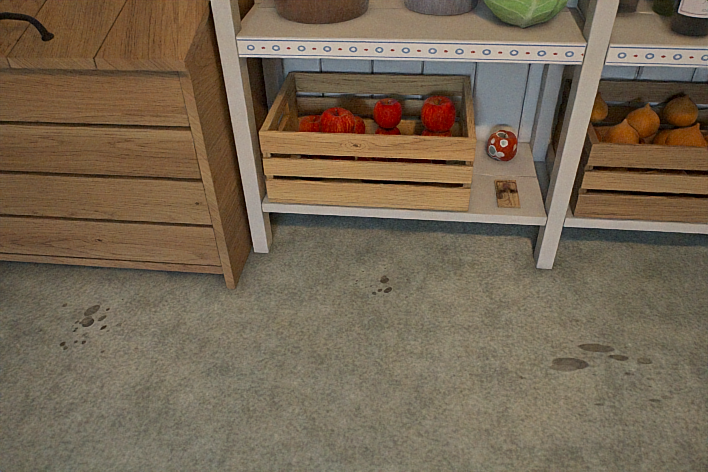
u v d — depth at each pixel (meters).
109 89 0.963
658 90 1.266
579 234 1.345
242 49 1.018
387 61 1.335
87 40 0.935
